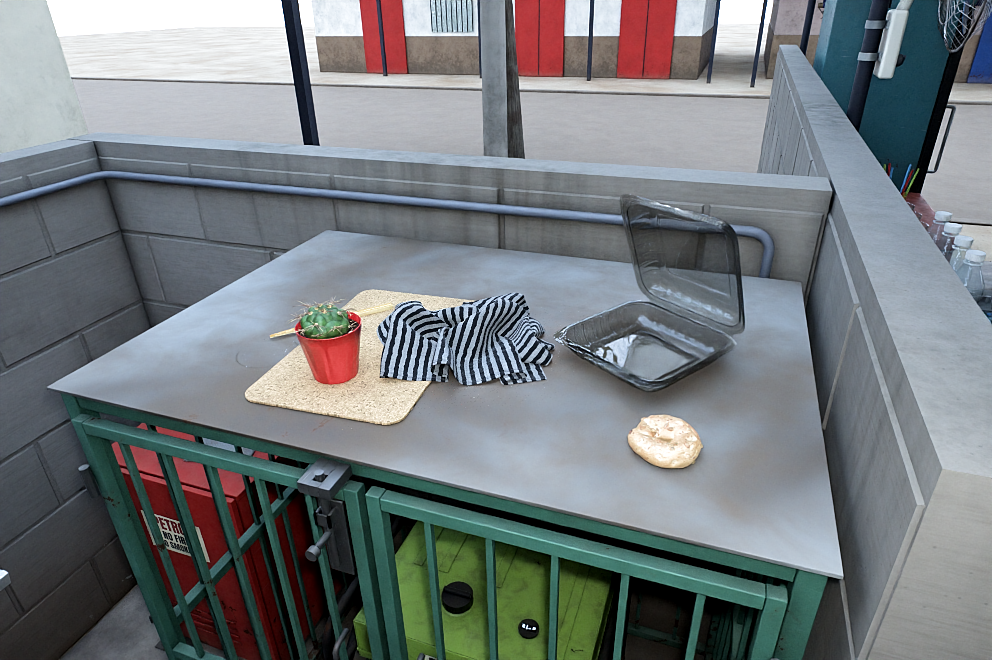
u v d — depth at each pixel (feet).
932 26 10.404
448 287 4.322
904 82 10.866
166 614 4.027
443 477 2.619
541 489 2.545
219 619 3.745
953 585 1.870
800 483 2.547
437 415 3.007
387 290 4.298
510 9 21.597
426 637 4.657
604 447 2.772
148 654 6.508
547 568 5.194
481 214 4.992
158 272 6.568
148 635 6.703
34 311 5.731
